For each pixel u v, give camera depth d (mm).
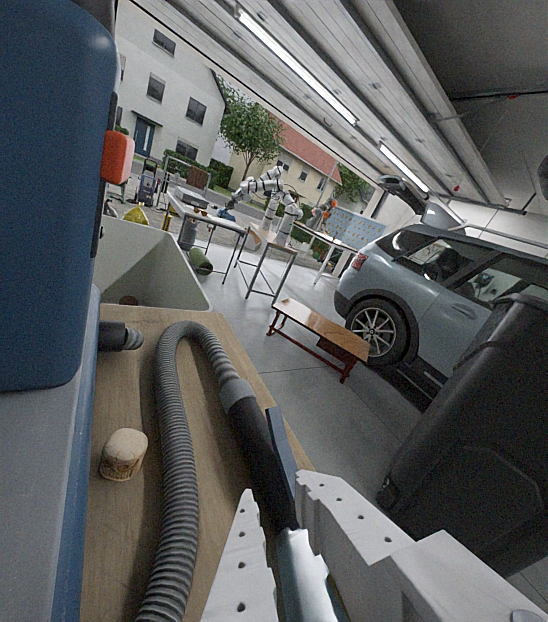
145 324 365
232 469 232
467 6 1593
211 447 242
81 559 104
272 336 2286
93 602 138
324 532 82
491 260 1881
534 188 3477
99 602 139
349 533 70
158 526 176
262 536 72
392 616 52
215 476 220
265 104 3516
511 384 907
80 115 93
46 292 117
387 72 2057
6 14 75
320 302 3835
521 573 1202
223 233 5520
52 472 115
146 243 880
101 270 846
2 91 81
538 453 866
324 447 1399
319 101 3097
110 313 356
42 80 84
